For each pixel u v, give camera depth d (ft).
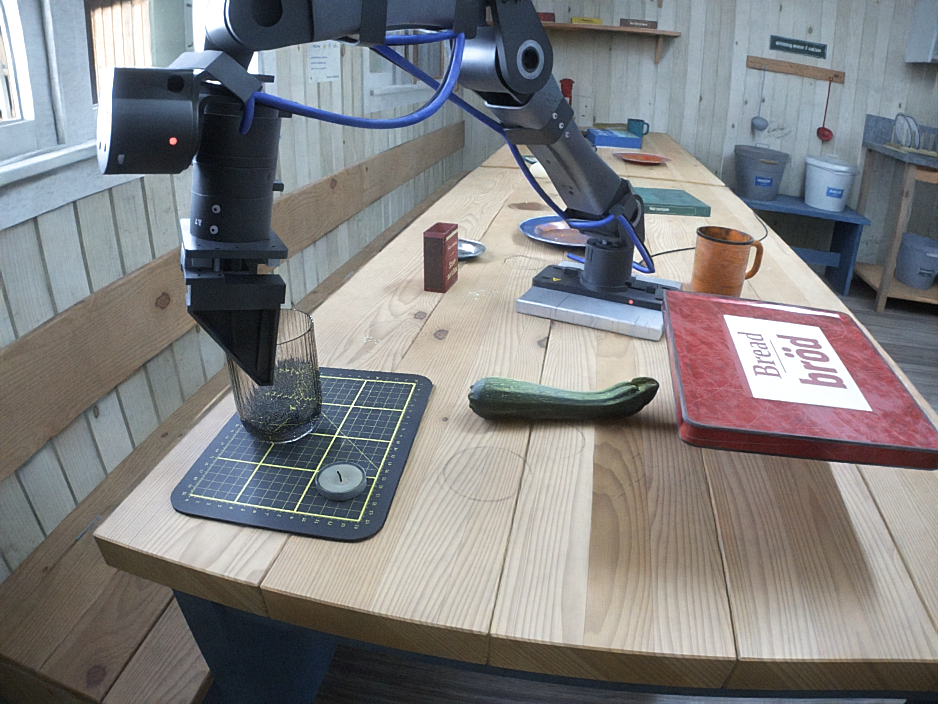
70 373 2.573
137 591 2.262
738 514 1.390
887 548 1.233
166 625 2.122
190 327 3.583
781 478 1.510
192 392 3.781
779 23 8.951
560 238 3.485
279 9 1.197
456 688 3.416
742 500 1.437
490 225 3.796
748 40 9.255
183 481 1.462
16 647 1.884
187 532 1.310
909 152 8.559
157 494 1.425
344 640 1.416
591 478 1.534
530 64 1.699
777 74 9.387
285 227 4.693
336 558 1.270
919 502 1.372
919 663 0.941
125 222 2.943
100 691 1.786
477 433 1.718
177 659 1.981
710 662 1.026
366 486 1.480
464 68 1.739
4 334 2.193
